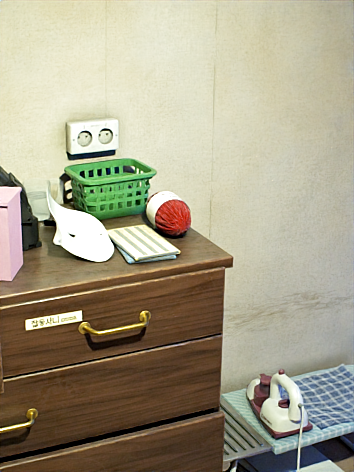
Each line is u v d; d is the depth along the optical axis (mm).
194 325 1893
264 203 2455
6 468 1775
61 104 2087
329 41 2362
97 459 1871
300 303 2641
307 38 2328
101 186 2158
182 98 2227
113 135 2135
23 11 1960
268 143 2391
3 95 2013
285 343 2670
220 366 1964
